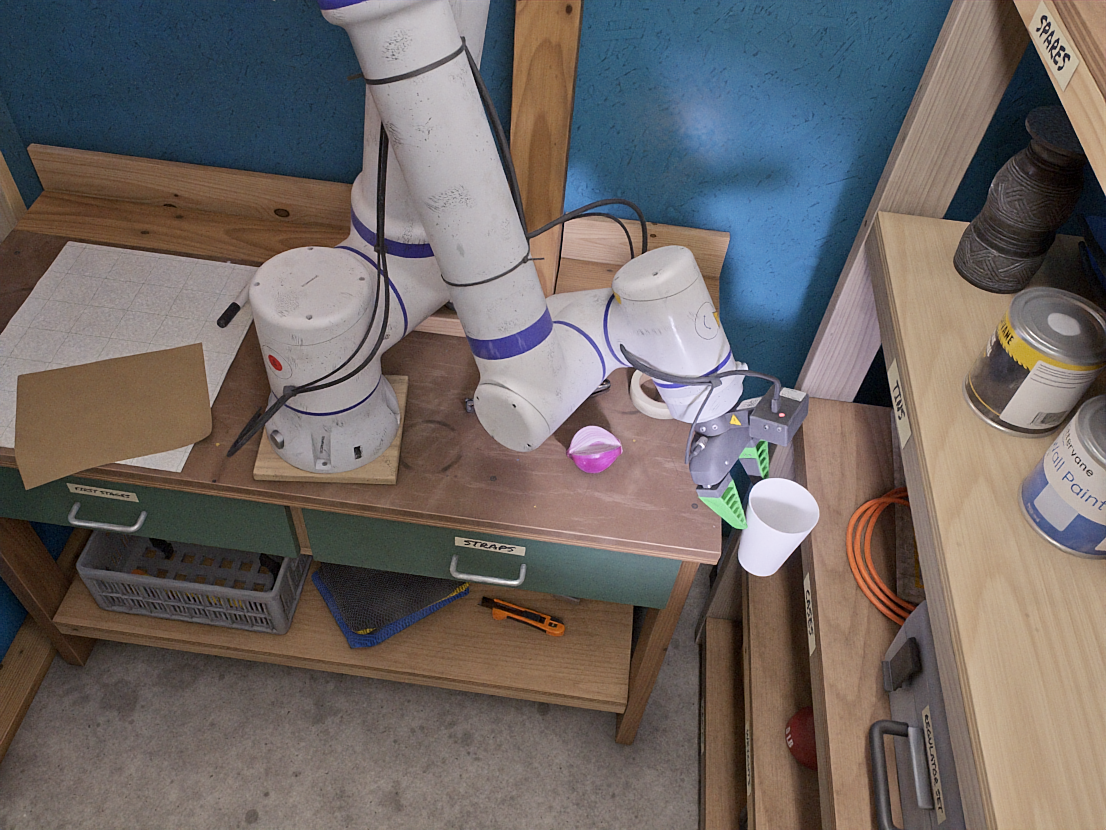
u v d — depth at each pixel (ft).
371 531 4.674
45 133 5.448
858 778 3.567
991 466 3.057
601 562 4.635
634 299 3.332
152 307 5.065
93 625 6.145
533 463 4.547
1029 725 2.472
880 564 4.217
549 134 4.516
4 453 4.377
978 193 5.002
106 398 4.618
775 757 4.830
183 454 4.429
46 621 6.156
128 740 6.370
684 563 4.663
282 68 4.934
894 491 4.453
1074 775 2.390
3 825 5.965
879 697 3.792
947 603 2.748
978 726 2.462
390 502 4.340
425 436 4.613
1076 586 2.771
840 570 4.182
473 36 3.247
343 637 6.208
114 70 5.067
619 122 4.937
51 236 5.407
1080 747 2.441
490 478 4.469
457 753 6.461
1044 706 2.510
